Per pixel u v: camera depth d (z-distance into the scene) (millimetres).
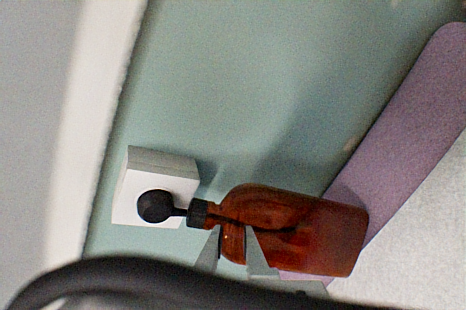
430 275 248
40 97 243
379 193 323
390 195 310
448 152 260
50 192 301
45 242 340
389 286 282
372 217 324
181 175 294
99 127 278
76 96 253
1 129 246
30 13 203
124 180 271
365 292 305
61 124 263
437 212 258
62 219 328
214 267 195
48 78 236
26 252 339
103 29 229
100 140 286
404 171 301
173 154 322
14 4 195
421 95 299
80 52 233
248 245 218
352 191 358
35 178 286
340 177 380
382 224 311
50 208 313
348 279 330
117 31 234
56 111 255
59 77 239
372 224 322
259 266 184
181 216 301
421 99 298
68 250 359
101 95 261
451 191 250
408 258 272
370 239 320
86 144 284
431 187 268
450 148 259
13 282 363
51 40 220
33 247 338
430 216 263
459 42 267
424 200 272
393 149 319
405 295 265
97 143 287
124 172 280
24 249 335
